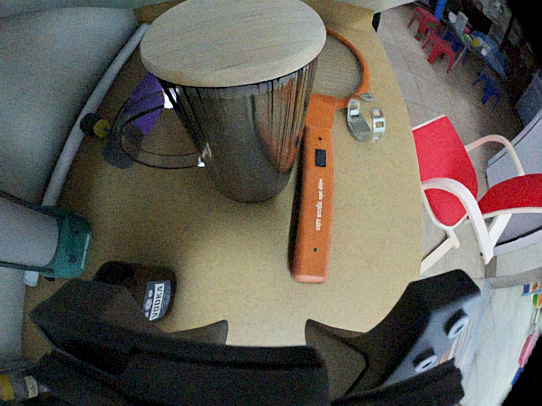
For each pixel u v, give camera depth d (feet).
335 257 0.698
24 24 0.608
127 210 0.935
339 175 0.783
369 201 0.724
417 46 3.907
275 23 0.276
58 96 1.015
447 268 2.350
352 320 0.609
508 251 1.216
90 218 0.969
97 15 1.038
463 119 2.934
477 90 2.892
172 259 0.826
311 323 0.344
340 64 0.951
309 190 0.695
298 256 0.641
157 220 0.889
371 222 0.700
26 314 0.892
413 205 0.666
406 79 3.666
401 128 0.770
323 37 0.255
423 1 3.593
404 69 3.762
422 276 2.507
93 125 1.038
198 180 0.905
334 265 0.691
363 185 0.748
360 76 0.902
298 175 0.821
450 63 3.017
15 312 0.853
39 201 1.042
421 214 0.645
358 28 1.019
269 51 0.255
